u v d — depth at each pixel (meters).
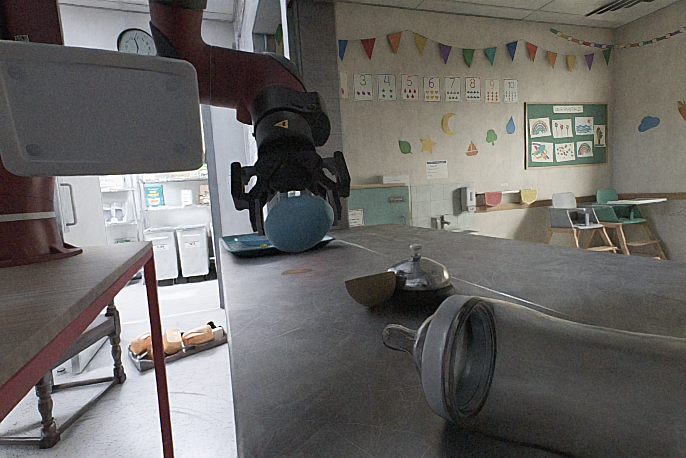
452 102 3.524
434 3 3.248
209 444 1.576
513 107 3.767
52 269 0.596
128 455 1.550
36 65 0.277
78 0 2.884
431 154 3.485
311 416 0.222
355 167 3.237
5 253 0.673
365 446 0.193
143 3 2.966
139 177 5.043
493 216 3.775
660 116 3.816
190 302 3.768
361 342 0.323
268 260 0.762
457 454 0.184
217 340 2.607
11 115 0.278
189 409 1.847
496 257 0.646
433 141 3.483
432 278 0.410
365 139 3.252
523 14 3.598
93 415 1.863
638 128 4.007
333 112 1.268
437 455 0.184
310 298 0.468
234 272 0.663
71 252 0.739
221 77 0.514
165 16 0.462
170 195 5.183
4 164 0.284
